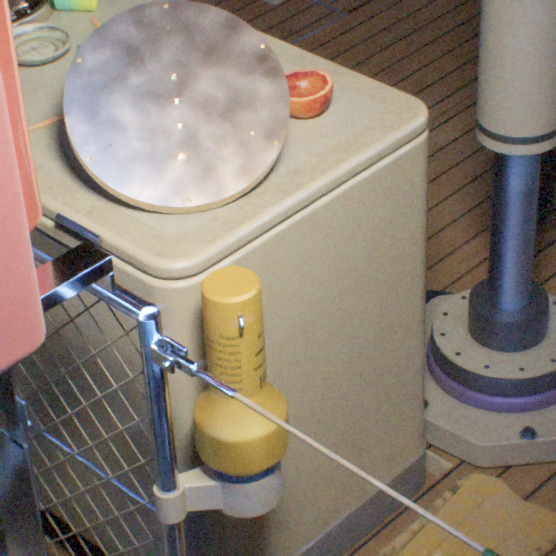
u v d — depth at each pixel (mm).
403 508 2217
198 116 1739
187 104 1743
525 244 2217
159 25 1769
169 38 1766
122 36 1762
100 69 1748
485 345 2307
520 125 2064
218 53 1764
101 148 1719
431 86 3150
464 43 3284
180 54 1761
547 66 2016
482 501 2208
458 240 2726
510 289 2262
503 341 2288
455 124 3031
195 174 1718
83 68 1747
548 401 2291
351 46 3296
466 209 2800
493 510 2195
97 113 1732
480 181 2870
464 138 2989
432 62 3227
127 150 1721
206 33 1771
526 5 1960
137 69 1751
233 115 1743
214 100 1746
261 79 1758
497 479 2244
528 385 2268
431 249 2708
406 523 2194
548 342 2315
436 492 2240
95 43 1757
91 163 1713
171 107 1740
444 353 2307
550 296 2402
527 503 2203
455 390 2309
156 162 1719
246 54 1766
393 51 3271
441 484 2252
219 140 1732
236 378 1646
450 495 2217
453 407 2305
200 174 1718
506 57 2011
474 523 2177
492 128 2086
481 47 2046
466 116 3053
